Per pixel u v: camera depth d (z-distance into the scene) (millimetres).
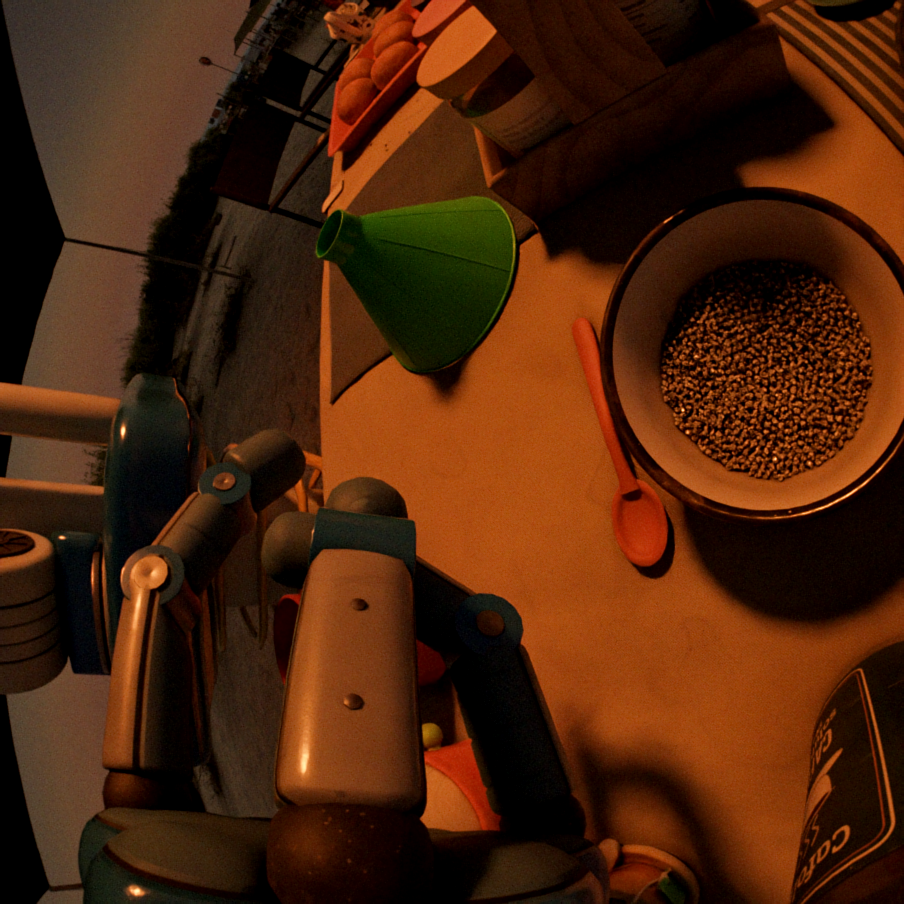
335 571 59
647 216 198
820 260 112
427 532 298
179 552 83
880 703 71
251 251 4060
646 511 187
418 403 320
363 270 250
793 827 107
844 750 69
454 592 100
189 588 82
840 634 119
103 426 310
